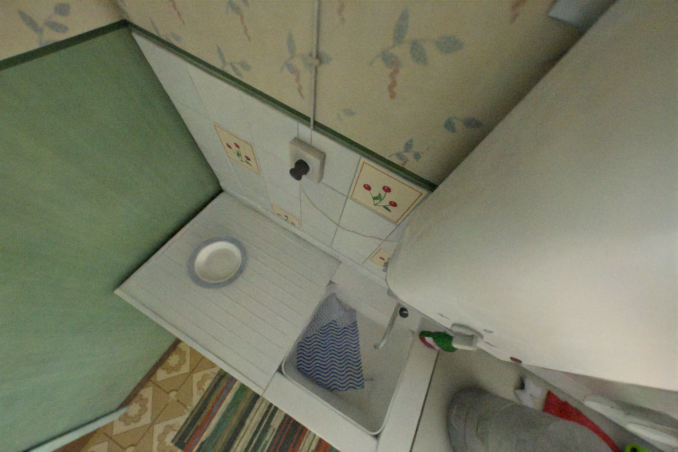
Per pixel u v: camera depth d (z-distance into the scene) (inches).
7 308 20.86
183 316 29.66
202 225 35.60
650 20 3.91
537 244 5.17
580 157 4.05
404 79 10.84
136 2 15.74
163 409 49.83
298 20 11.19
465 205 7.29
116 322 33.74
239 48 14.35
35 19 14.24
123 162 23.10
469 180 8.17
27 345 24.15
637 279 4.39
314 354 34.96
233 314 30.74
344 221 25.45
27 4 13.73
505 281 6.60
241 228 36.43
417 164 14.39
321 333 36.85
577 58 5.62
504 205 5.58
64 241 22.12
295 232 36.31
